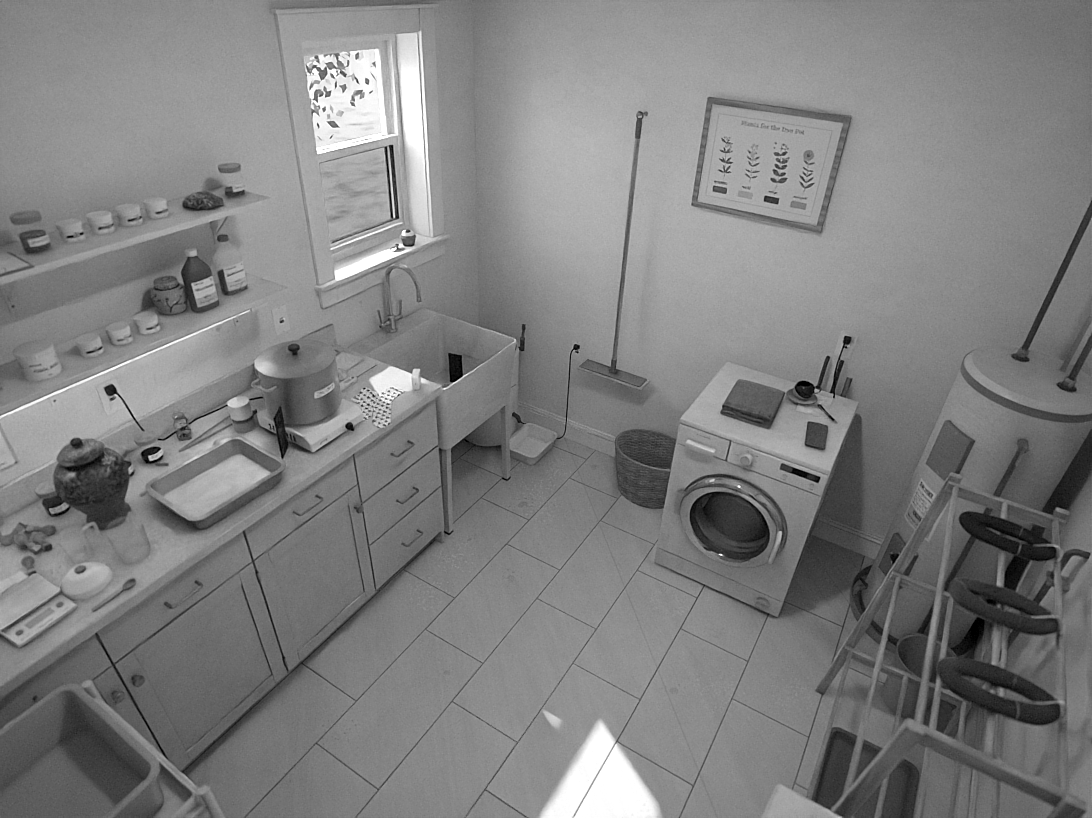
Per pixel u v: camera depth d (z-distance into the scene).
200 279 2.121
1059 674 1.400
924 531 2.060
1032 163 2.206
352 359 2.824
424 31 2.791
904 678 2.325
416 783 2.269
